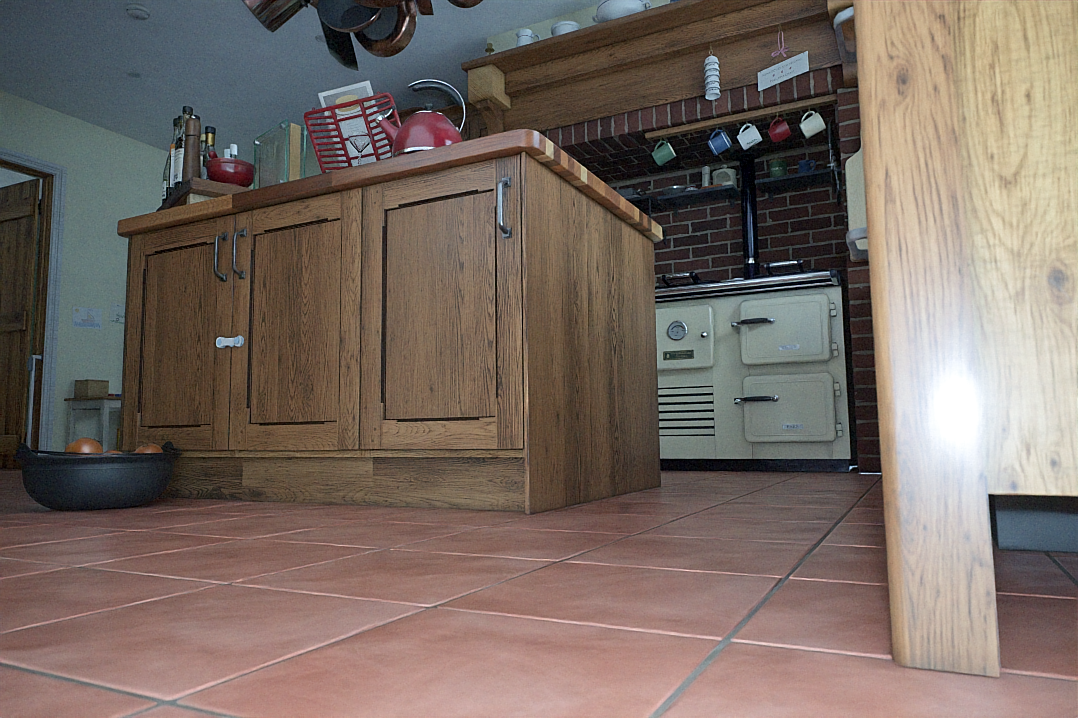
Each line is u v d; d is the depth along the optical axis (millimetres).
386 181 2000
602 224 2222
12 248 5260
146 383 2393
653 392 2550
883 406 593
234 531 1469
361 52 4481
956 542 559
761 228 4195
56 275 5132
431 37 4323
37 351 5057
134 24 4147
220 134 5655
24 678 570
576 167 1985
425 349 1897
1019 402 571
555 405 1865
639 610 764
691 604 788
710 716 475
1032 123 583
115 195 5565
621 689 527
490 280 1825
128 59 4526
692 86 3715
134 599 851
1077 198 566
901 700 499
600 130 3948
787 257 4116
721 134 3665
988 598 547
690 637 659
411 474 1940
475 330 1832
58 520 1724
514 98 4196
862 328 3270
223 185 2344
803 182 4028
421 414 1885
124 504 1999
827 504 1858
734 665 579
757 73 3569
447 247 1893
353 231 2032
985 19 605
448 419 1840
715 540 1257
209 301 2289
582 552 1156
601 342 2160
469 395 1824
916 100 598
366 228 2011
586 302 2079
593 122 3967
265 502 2142
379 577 964
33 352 5093
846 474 3158
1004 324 580
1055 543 1088
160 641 671
